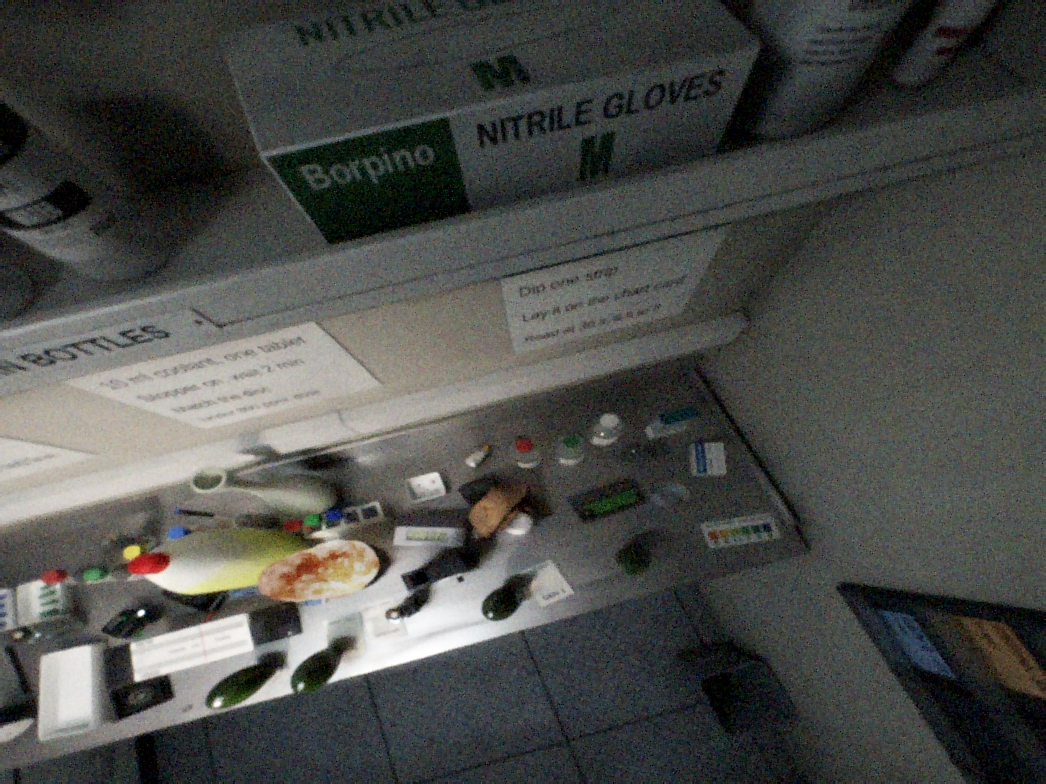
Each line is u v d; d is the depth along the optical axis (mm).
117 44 187
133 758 1371
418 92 164
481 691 1485
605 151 195
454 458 819
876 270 431
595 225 213
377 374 541
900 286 416
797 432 655
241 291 196
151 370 412
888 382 473
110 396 436
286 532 741
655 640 1512
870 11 179
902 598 570
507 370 627
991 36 248
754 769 1377
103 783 1269
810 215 446
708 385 844
